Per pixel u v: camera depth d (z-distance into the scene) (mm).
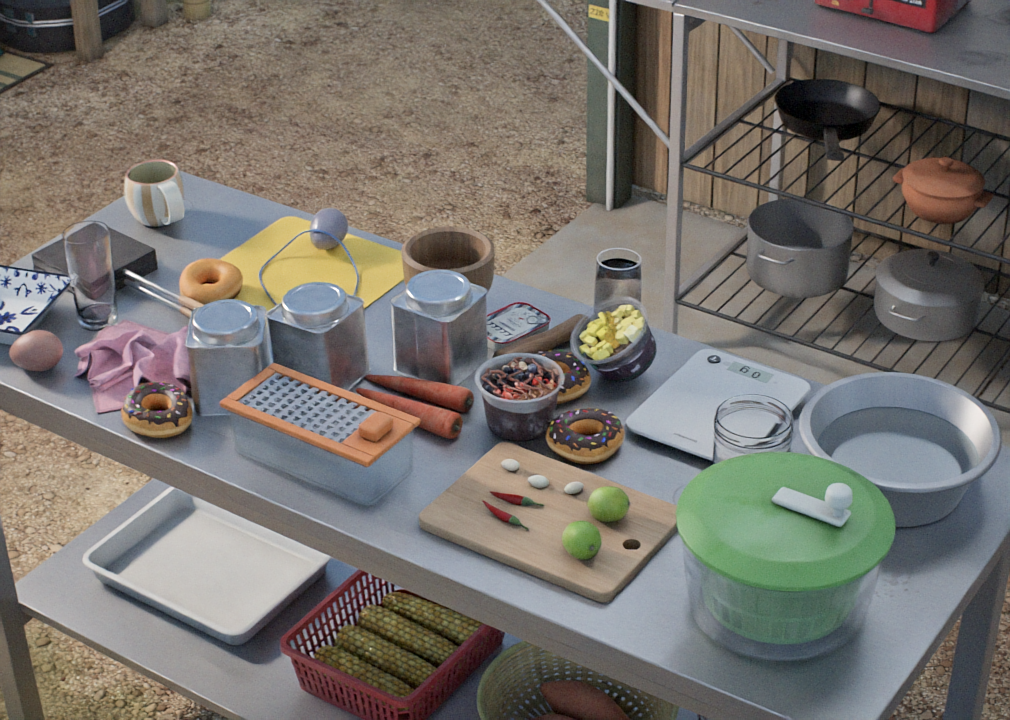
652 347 2682
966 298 4017
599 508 2402
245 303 2651
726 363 2713
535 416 2564
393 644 3004
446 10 5900
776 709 2161
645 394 2686
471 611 2435
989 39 3685
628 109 4717
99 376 2697
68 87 5498
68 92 5470
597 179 4821
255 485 2523
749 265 4258
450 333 2650
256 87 5464
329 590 3184
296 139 5186
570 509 2446
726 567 2155
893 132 4373
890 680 2196
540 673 2960
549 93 5399
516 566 2373
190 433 2621
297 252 3017
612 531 2408
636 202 4858
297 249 3025
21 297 2901
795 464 2290
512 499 2453
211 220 3111
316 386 2564
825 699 2173
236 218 3115
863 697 2174
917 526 2432
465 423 2633
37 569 3232
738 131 4619
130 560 3248
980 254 3710
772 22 3746
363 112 5315
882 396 2555
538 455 2542
